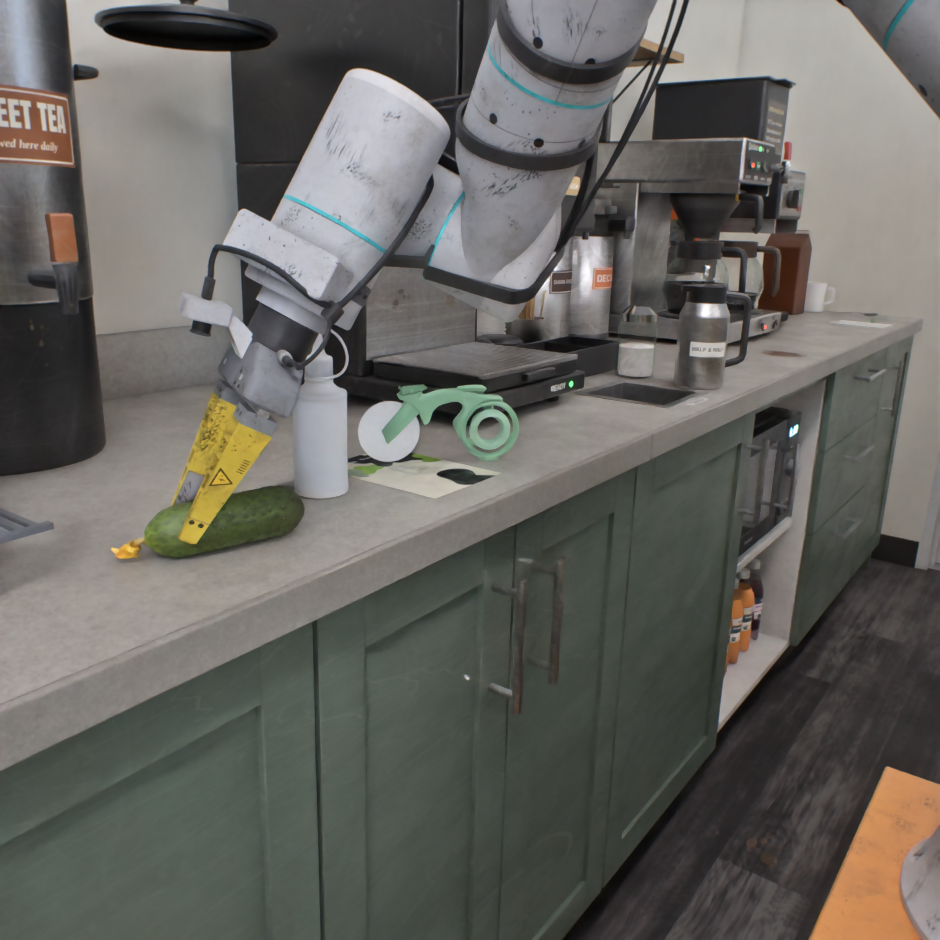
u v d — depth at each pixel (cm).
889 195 295.7
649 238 218.2
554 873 130.9
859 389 236.8
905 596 291.5
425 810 98.0
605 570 125.3
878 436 275.9
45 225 93.4
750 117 232.5
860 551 284.9
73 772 59.1
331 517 86.1
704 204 203.1
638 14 59.8
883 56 288.2
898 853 55.3
